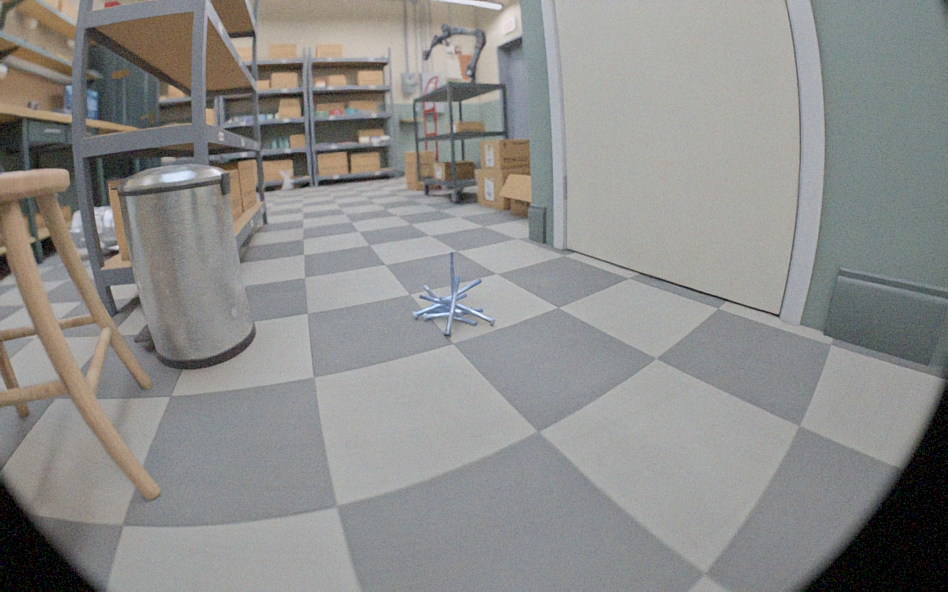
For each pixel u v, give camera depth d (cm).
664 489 27.5
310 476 34.5
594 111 108.5
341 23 483.8
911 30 22.6
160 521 20.9
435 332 75.6
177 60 121.5
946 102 18.8
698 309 69.3
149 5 68.9
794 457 23.1
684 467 29.7
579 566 20.6
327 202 301.5
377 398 52.6
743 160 64.2
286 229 193.8
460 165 288.2
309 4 458.8
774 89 54.3
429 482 34.8
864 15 31.1
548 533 25.6
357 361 64.1
